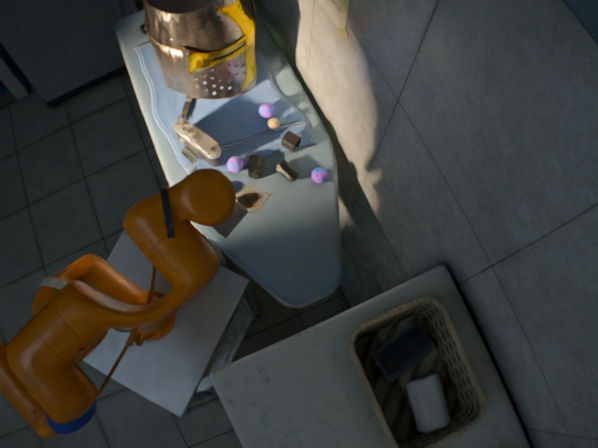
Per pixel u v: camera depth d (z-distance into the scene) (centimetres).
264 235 106.6
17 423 166.4
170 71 103.2
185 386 114.2
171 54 95.6
